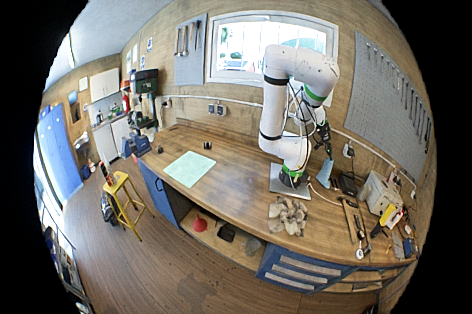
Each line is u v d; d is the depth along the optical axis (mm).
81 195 1112
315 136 840
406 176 333
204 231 1170
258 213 563
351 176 708
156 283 770
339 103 643
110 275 571
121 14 420
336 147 778
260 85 870
